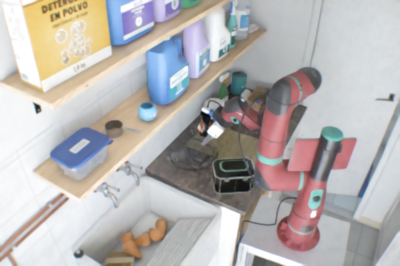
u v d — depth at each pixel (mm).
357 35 2070
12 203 1131
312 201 1387
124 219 1808
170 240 1743
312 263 1468
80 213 1501
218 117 1686
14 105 1025
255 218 1671
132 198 1812
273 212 1700
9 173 1083
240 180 1706
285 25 2160
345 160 1335
